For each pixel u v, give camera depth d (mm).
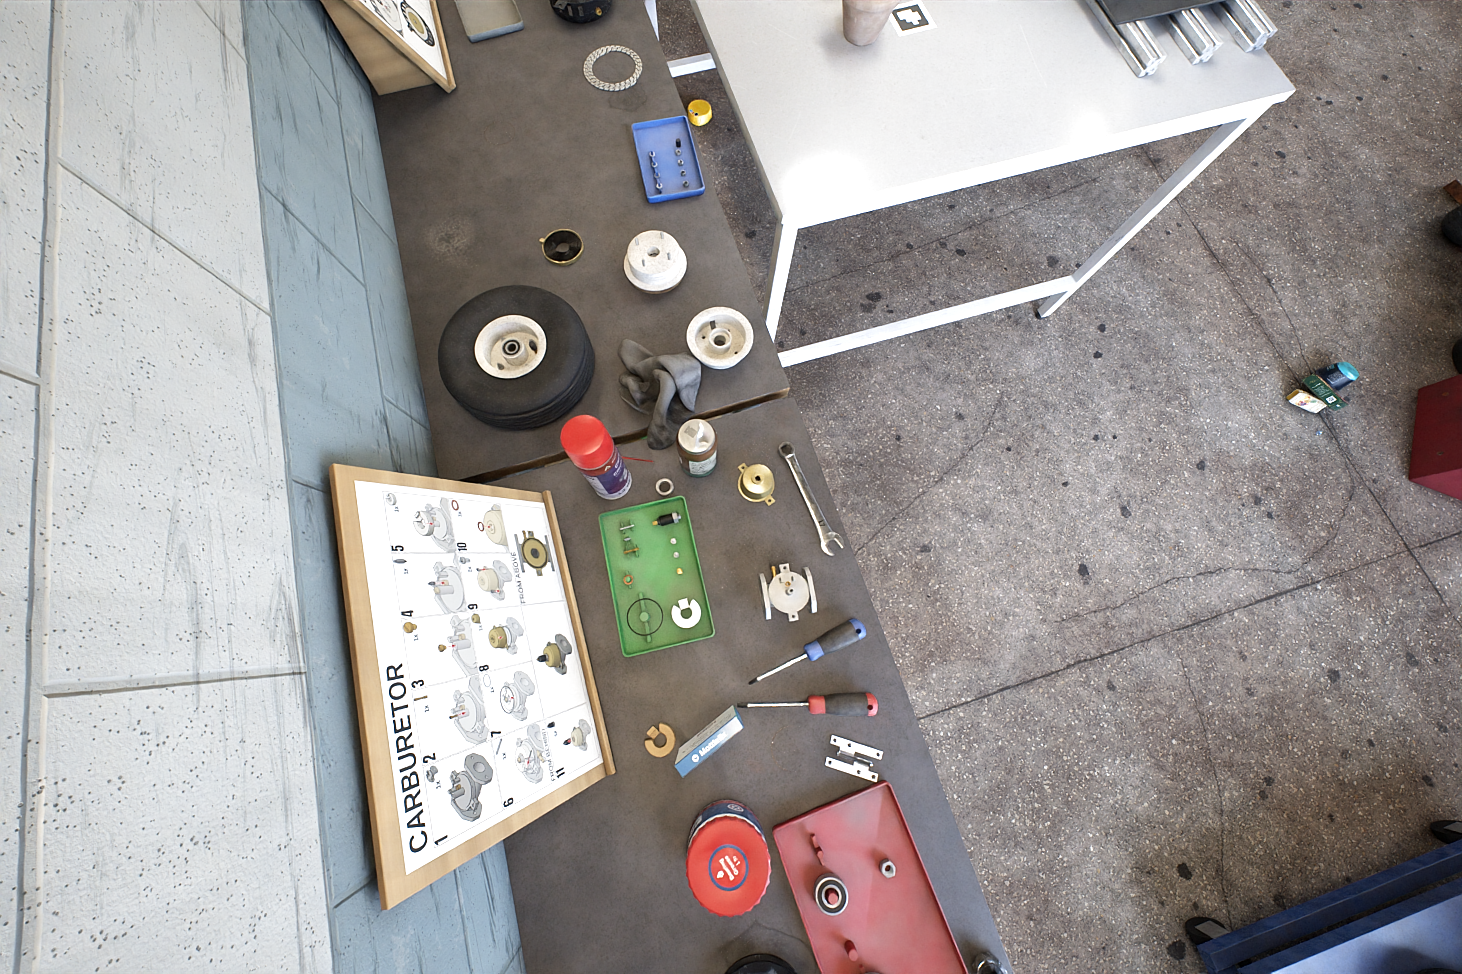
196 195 524
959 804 1549
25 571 302
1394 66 2343
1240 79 1156
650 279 959
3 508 301
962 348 1953
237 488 468
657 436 898
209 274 510
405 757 532
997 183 2158
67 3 441
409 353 921
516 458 900
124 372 396
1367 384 1922
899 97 1137
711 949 714
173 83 538
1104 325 1983
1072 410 1889
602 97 1117
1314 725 1612
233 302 531
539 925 720
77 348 367
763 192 2140
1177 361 1944
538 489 886
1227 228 2104
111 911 296
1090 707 1622
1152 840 1526
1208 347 1960
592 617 830
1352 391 1915
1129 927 1469
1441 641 1680
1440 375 1934
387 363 827
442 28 1169
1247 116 1202
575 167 1067
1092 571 1734
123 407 387
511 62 1143
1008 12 1208
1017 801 1552
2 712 275
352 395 699
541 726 691
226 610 422
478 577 694
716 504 880
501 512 773
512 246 1016
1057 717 1614
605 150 1079
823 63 1163
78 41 441
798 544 863
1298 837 1530
